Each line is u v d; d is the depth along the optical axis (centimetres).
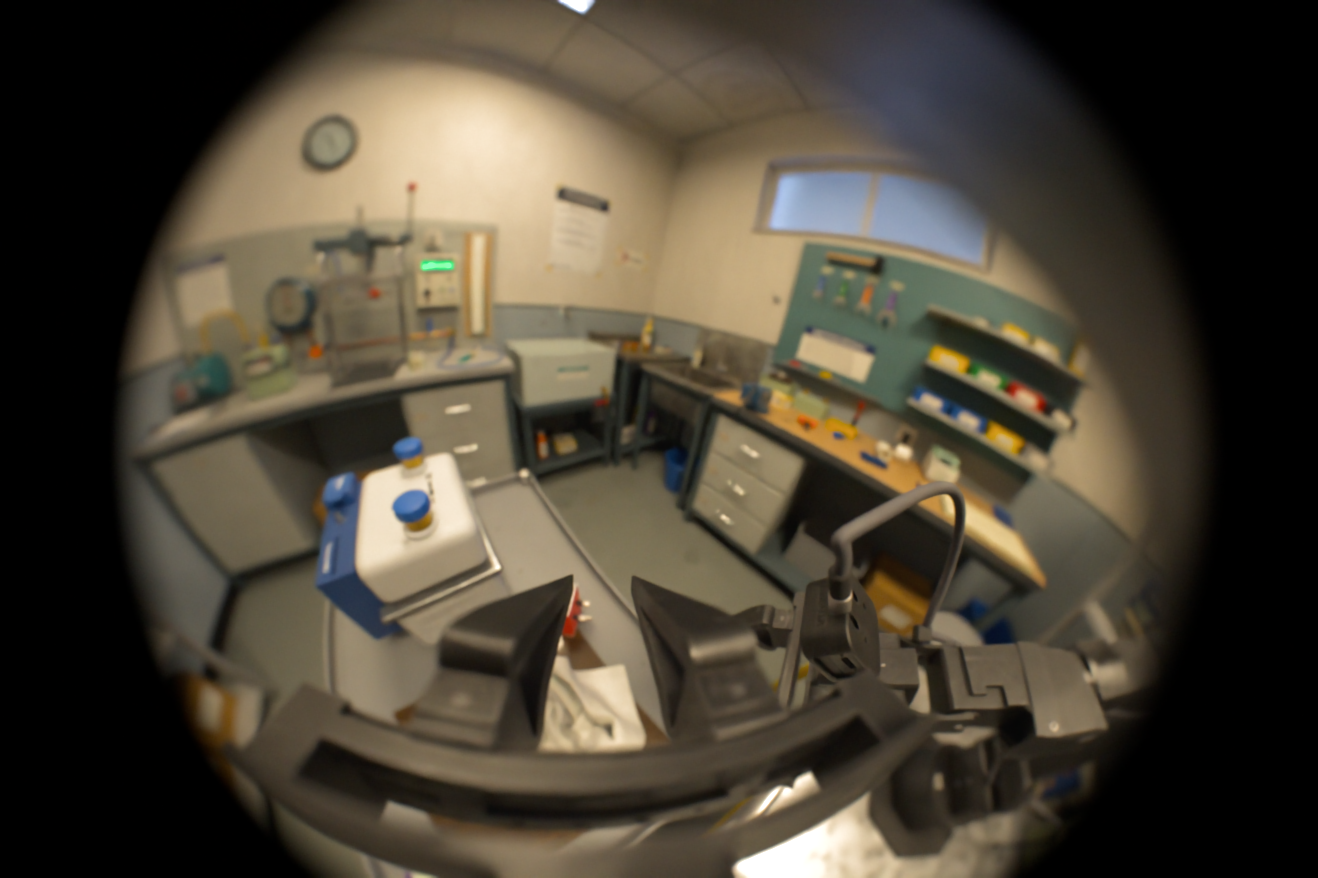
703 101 93.3
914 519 73.1
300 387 55.1
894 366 104.8
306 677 32.6
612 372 168.4
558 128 96.2
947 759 12.6
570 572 40.7
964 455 88.6
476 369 100.1
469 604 25.9
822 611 10.4
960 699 6.9
